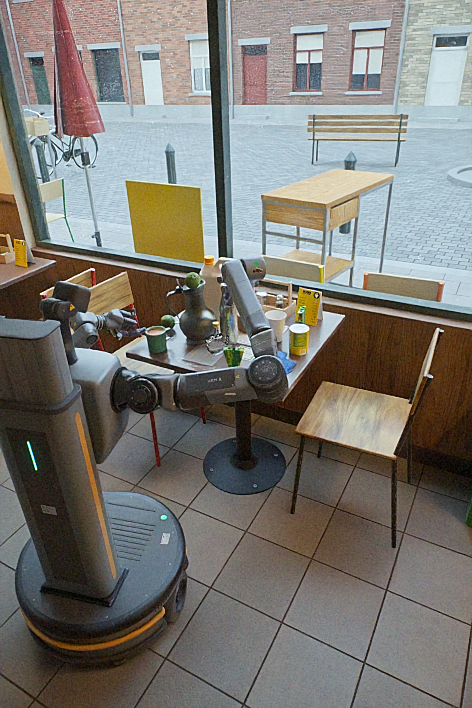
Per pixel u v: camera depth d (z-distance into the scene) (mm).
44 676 1661
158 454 2470
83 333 1828
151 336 1960
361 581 1925
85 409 1376
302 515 2215
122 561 1733
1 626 1816
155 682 1634
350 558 2016
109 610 1578
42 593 1637
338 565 1989
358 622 1785
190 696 1594
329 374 2498
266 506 2266
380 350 2300
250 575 1964
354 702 1564
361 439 1932
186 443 2663
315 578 1943
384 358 2309
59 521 1434
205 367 1898
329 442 1938
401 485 2350
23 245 2907
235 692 1600
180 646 1732
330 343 2412
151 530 1844
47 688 1629
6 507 2313
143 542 1798
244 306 1487
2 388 1243
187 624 1800
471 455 2320
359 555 2026
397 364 2295
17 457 1336
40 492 1388
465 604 1831
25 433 1279
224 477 2416
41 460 1318
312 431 1984
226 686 1616
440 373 2209
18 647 1748
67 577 1574
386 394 2391
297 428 2003
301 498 2301
